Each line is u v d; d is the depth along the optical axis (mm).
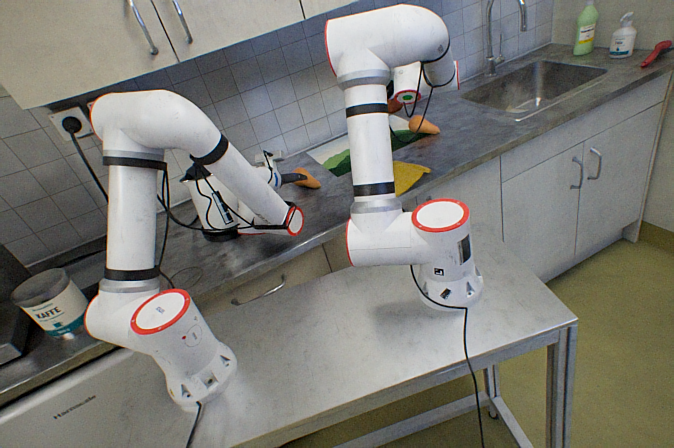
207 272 1263
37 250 1522
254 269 1231
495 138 1511
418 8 876
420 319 970
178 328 839
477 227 1181
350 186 1476
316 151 1767
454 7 1831
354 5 1642
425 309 989
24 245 1499
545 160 1654
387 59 898
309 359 951
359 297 1068
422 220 905
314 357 953
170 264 1341
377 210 919
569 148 1683
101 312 919
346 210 1360
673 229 2067
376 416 1775
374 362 906
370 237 929
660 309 1888
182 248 1400
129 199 907
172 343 843
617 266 2117
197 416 893
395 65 917
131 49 1122
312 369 928
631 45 1766
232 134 1642
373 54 891
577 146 1696
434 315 970
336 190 1476
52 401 1123
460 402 1595
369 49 887
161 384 994
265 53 1572
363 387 866
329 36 900
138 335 834
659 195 2046
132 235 914
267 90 1631
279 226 1126
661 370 1687
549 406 1078
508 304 949
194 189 1305
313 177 1591
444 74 1110
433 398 1781
